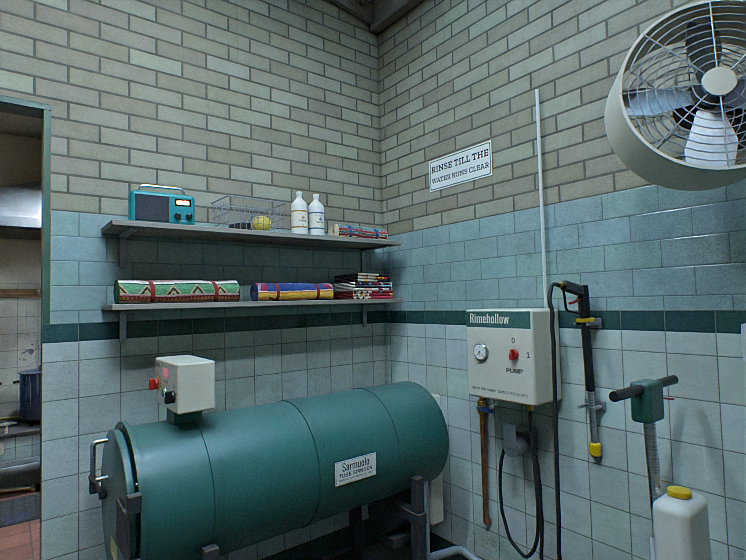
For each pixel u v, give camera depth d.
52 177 1.874
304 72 2.617
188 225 1.933
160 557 1.452
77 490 1.873
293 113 2.561
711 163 1.278
